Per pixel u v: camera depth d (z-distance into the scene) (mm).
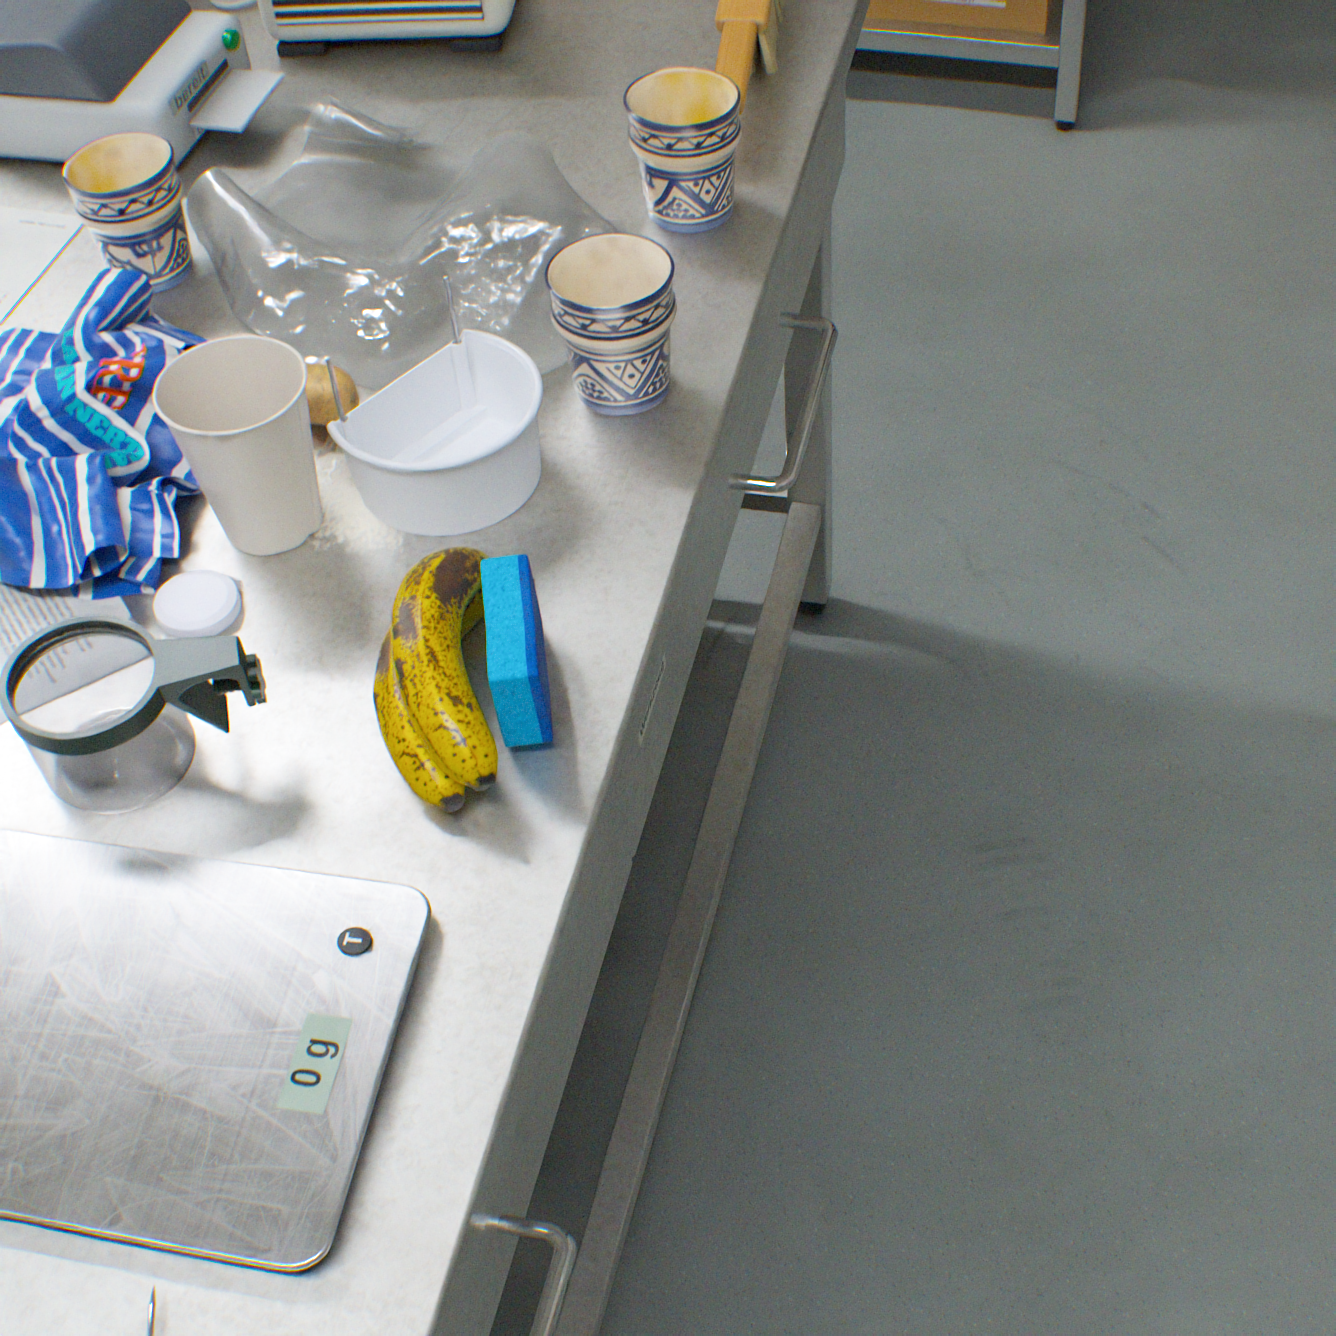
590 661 1220
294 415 1197
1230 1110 1936
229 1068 1038
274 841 1149
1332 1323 1786
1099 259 2729
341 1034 1049
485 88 1596
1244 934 2061
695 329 1399
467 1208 1003
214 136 1578
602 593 1253
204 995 1067
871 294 2700
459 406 1338
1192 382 2570
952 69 3025
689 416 1346
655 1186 1921
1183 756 2206
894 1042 2007
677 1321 1831
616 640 1229
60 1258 990
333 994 1064
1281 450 2488
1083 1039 1996
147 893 1109
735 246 1454
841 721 2260
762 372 1511
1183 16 3105
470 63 1621
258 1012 1059
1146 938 2065
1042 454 2501
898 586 2378
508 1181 1109
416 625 1147
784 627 2081
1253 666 2279
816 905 2112
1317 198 2801
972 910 2099
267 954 1082
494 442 1336
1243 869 2110
